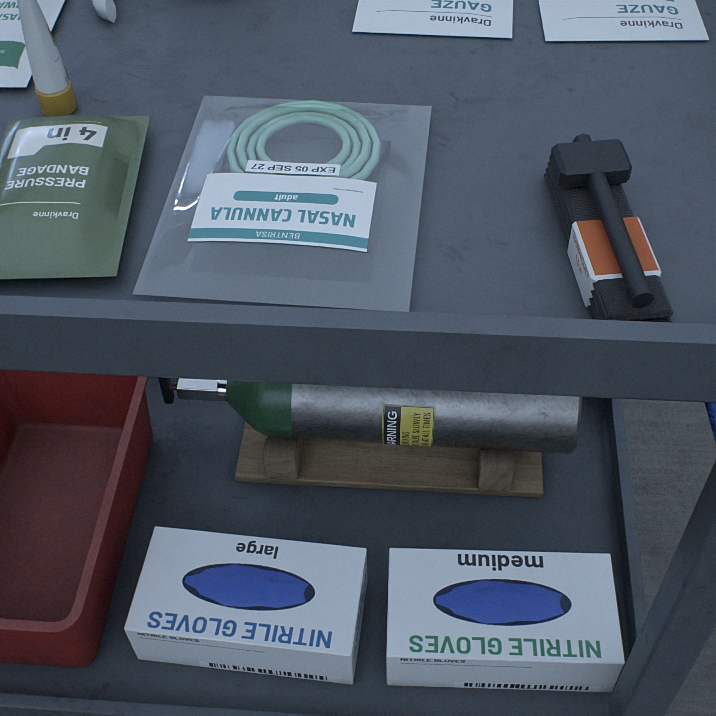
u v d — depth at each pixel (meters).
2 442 1.256
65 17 0.810
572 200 0.610
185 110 0.723
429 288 0.601
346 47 0.771
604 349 0.532
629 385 0.553
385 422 1.157
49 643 1.026
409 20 0.787
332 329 0.537
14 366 0.585
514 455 1.240
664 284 0.598
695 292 0.593
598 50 0.760
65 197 0.612
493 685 1.054
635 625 1.067
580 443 1.264
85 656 1.066
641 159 0.674
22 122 0.671
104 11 0.791
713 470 0.681
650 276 0.567
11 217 0.603
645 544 1.402
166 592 1.061
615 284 0.563
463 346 0.539
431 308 0.590
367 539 1.182
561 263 0.612
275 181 0.626
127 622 1.039
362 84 0.739
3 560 1.172
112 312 0.546
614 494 1.210
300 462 1.242
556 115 0.708
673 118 0.703
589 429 1.278
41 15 0.664
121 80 0.750
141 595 1.059
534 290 0.597
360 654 1.090
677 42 0.764
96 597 1.070
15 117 0.723
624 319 0.549
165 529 1.111
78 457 1.265
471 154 0.682
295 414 1.163
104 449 1.272
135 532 1.196
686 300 0.589
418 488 1.217
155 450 1.274
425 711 1.047
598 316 0.567
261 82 0.743
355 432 1.172
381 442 1.192
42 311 0.548
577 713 1.042
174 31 0.792
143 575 1.074
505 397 1.144
